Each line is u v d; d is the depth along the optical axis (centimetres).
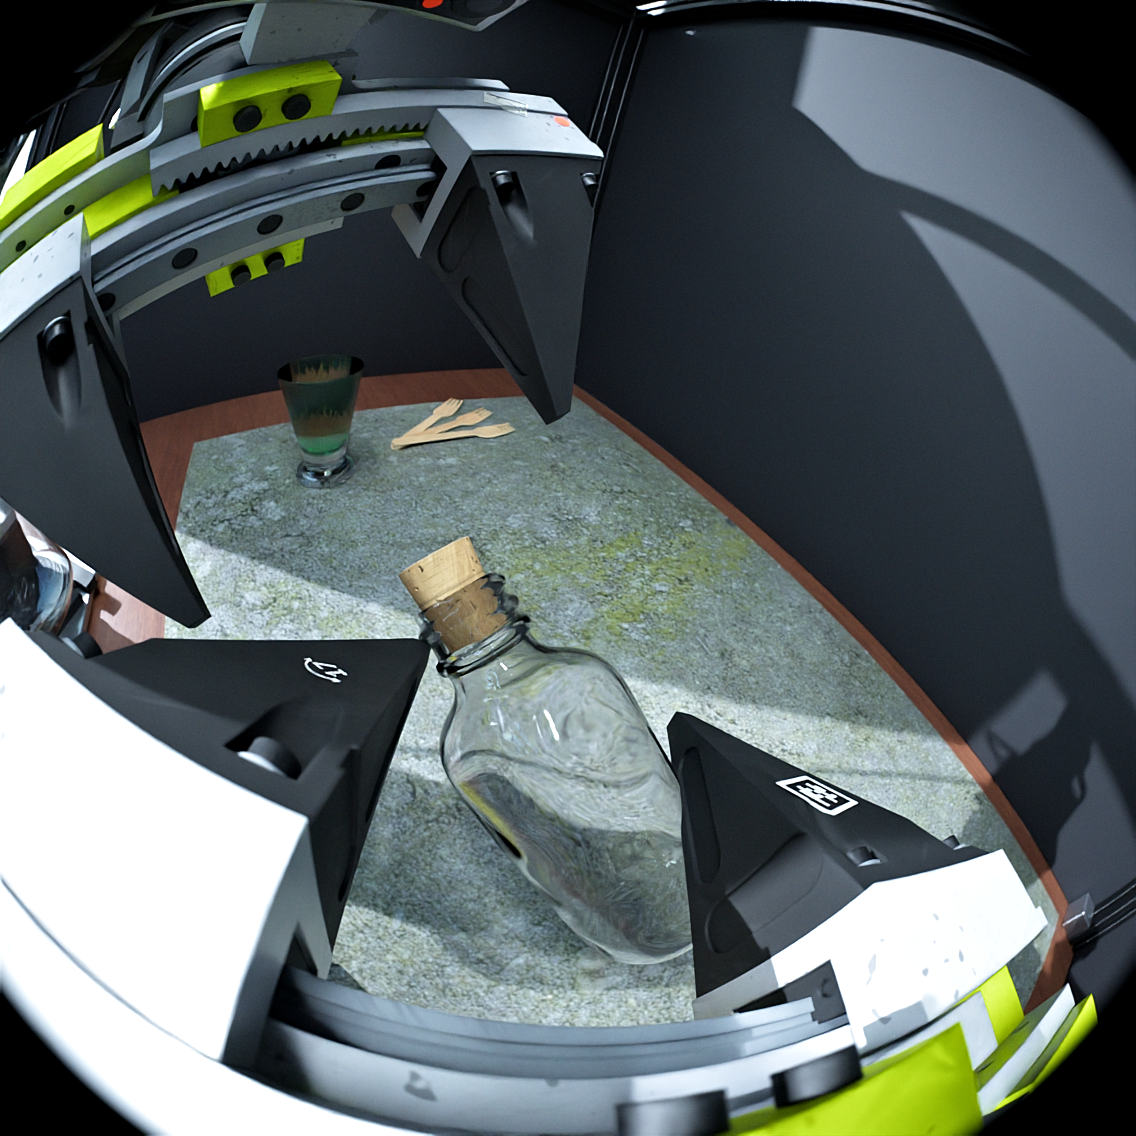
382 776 6.5
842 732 31.7
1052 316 16.5
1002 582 28.4
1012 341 21.5
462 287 9.5
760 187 36.8
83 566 25.2
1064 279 13.4
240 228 5.7
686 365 56.0
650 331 59.3
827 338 38.5
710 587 42.0
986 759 30.2
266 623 28.6
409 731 25.8
